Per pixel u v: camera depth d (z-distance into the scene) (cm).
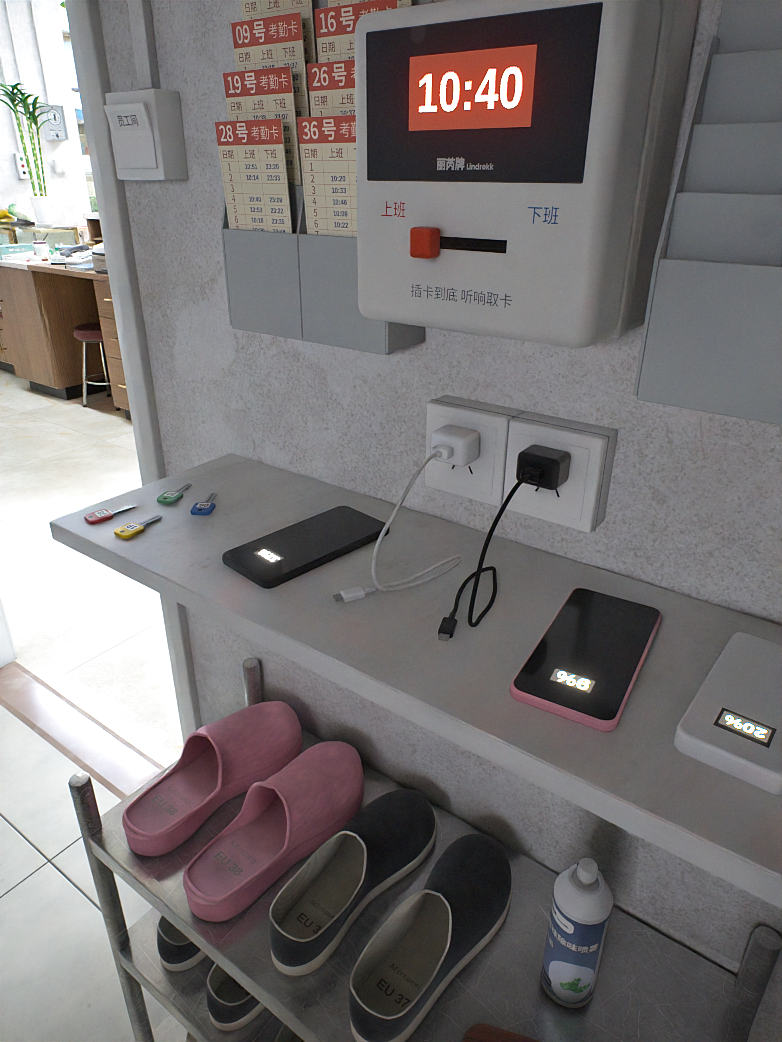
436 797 90.9
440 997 69.4
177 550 67.3
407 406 71.7
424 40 44.8
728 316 46.0
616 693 47.7
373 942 69.3
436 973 66.3
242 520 73.2
